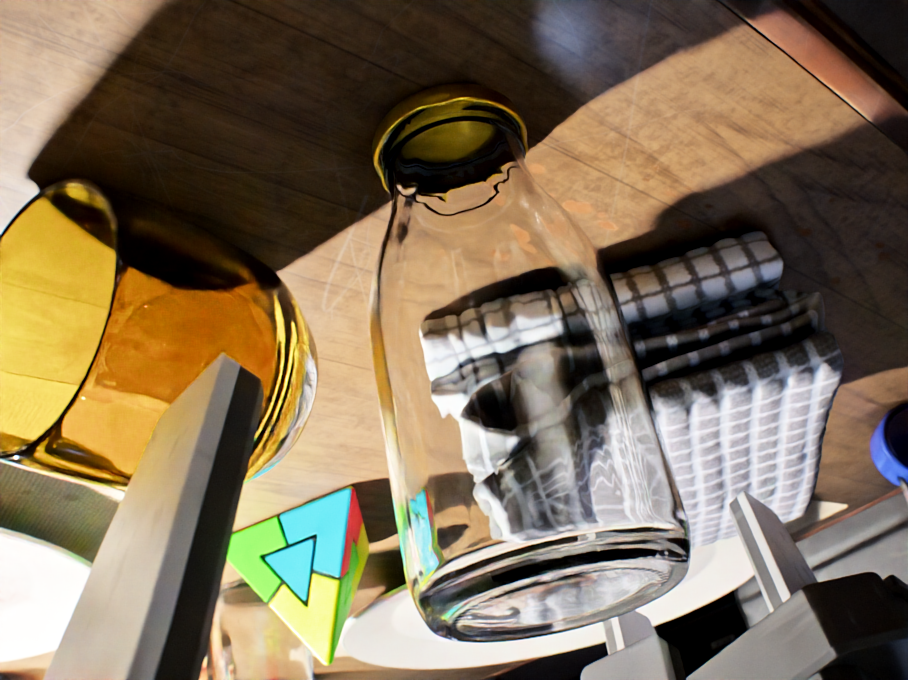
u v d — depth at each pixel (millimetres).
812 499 632
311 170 264
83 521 442
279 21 217
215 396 127
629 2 231
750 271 313
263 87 234
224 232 280
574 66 248
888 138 298
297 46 225
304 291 314
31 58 211
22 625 526
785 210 323
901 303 402
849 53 264
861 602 238
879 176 315
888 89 280
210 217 273
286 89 236
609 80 254
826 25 283
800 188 313
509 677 4963
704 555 669
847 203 326
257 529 477
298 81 235
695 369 312
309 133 252
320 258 300
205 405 126
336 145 257
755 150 291
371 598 633
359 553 500
